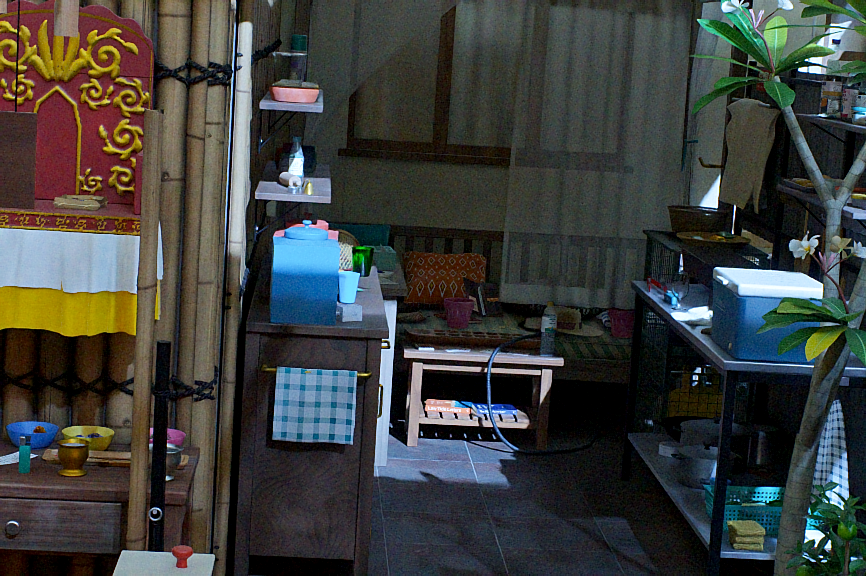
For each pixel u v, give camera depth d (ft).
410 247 29.116
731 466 21.129
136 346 11.521
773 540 19.084
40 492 12.079
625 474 23.855
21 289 12.108
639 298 23.361
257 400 18.004
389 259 24.993
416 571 19.355
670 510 22.533
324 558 19.604
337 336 17.952
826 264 13.934
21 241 12.081
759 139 24.029
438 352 24.749
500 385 29.692
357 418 18.091
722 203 26.113
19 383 13.284
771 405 23.655
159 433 11.601
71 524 12.111
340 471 18.164
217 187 13.221
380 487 22.729
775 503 19.275
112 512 12.115
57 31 6.070
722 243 23.817
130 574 6.991
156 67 13.113
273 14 24.686
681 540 21.218
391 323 23.499
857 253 12.567
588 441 26.042
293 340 17.933
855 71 13.871
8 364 13.296
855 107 18.936
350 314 18.220
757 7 29.089
